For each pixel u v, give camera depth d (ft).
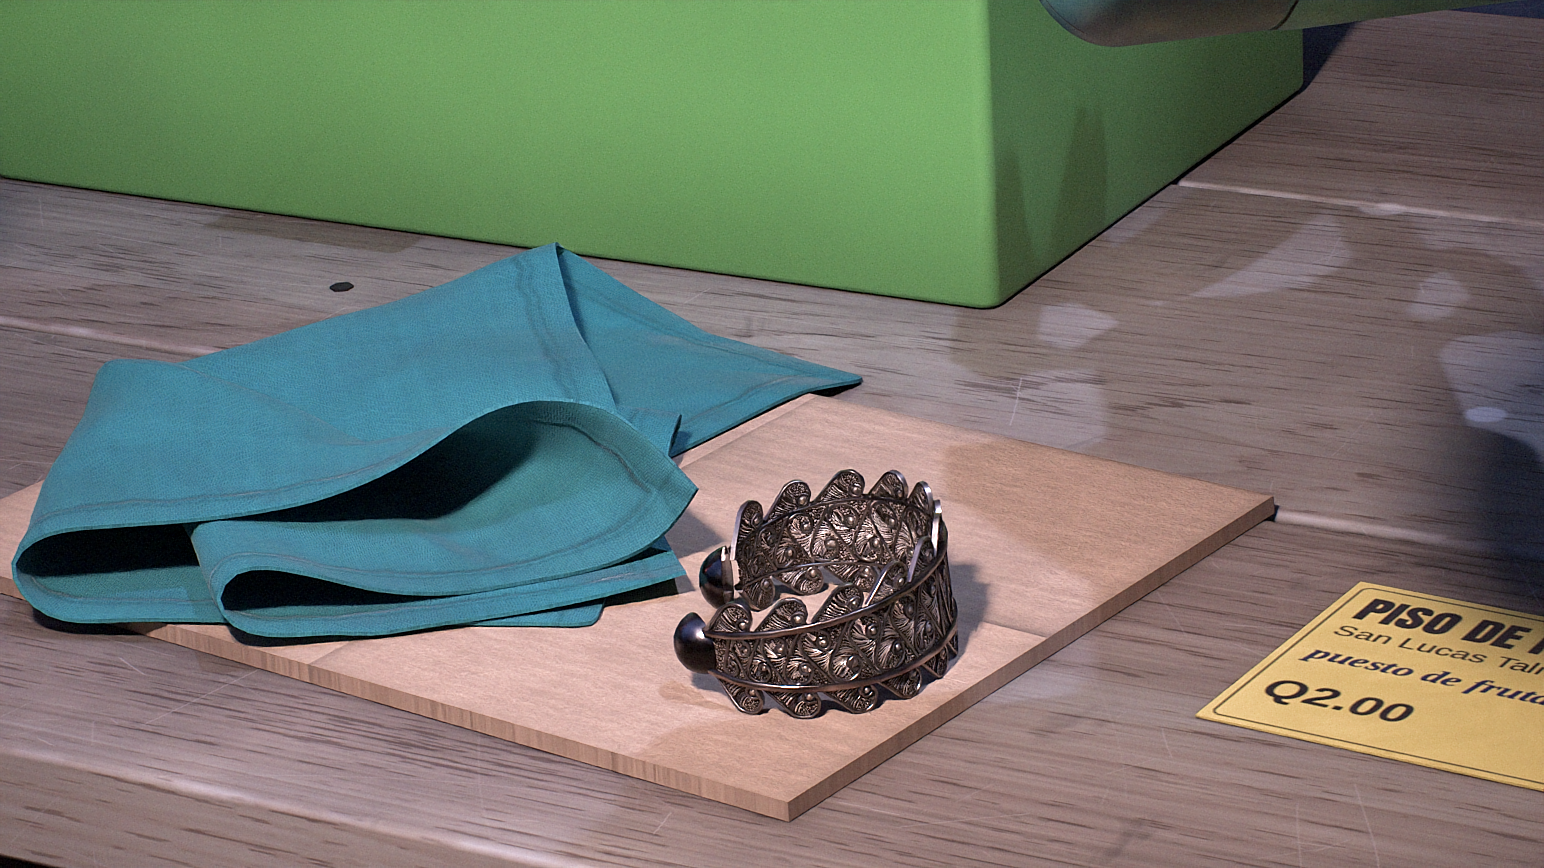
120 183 3.872
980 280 3.472
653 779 2.730
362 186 3.741
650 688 2.828
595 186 3.623
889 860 2.618
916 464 3.156
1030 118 3.487
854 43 3.454
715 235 3.581
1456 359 3.326
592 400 3.198
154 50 3.802
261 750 2.808
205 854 2.781
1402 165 3.764
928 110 3.441
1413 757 2.699
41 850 2.852
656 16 3.536
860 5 3.439
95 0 3.815
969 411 3.283
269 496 3.004
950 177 3.452
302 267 3.673
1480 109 3.895
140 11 3.795
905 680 2.789
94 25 3.825
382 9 3.667
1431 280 3.489
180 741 2.827
